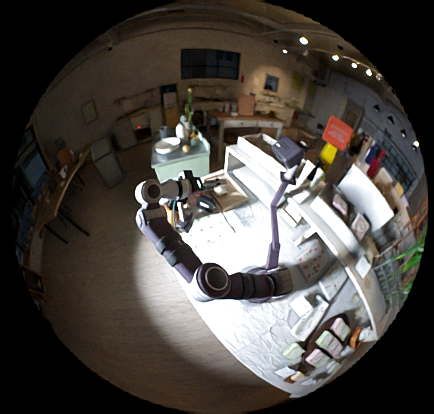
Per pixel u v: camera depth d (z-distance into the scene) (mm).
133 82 1577
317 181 480
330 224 410
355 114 1911
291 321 341
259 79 2518
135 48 747
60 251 865
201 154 929
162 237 177
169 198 227
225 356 583
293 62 1891
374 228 317
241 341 305
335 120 597
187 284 171
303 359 167
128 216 1432
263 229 624
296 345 234
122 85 1479
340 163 2869
